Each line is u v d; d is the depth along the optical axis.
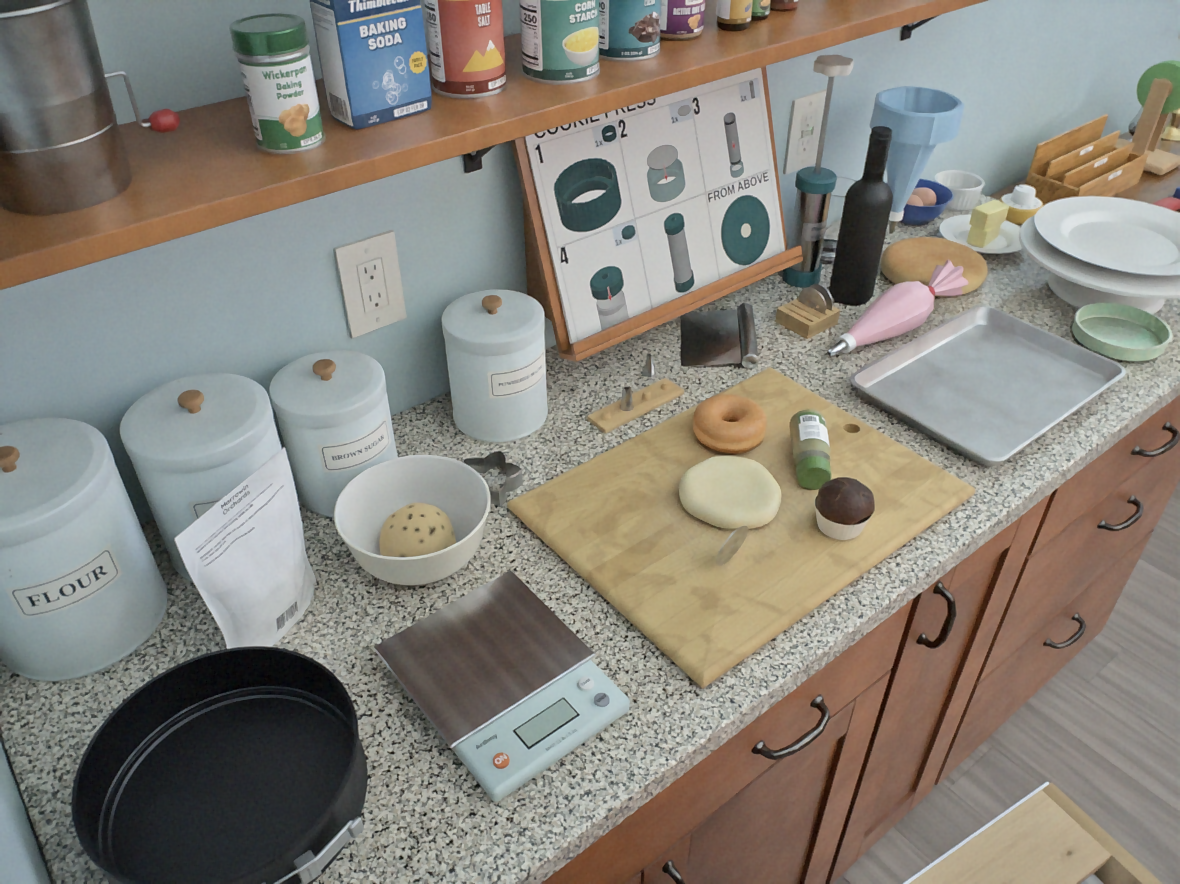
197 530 0.865
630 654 0.974
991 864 0.894
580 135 1.217
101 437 0.927
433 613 0.983
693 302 1.360
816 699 1.077
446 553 0.983
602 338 1.277
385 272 1.173
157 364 1.051
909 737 1.468
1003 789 1.849
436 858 0.807
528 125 0.924
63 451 0.907
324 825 0.775
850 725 1.217
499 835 0.822
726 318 1.469
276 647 0.900
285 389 1.070
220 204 0.771
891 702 1.282
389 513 1.108
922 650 1.253
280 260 1.083
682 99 1.301
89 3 0.843
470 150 0.896
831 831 1.420
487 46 0.928
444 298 1.259
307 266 1.108
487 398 1.202
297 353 1.158
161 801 0.848
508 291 1.241
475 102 0.943
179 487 0.958
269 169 0.816
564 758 0.881
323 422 1.045
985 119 1.898
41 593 0.880
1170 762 1.892
